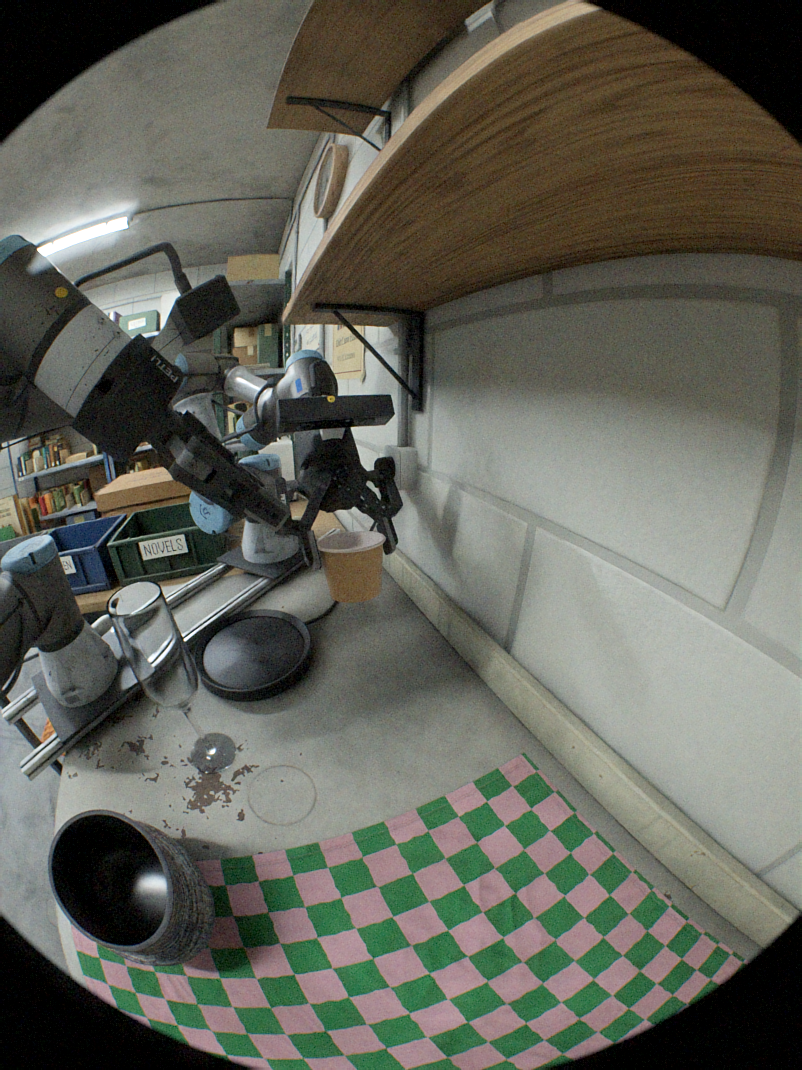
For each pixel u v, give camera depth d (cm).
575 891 14.9
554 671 33.9
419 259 25.0
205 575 61.6
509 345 32.5
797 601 10.7
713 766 14.9
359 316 48.6
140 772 23.9
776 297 7.8
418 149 9.3
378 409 34.4
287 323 49.6
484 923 13.8
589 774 24.8
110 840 13.0
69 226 74.2
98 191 61.9
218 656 42.0
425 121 7.2
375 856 20.7
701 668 17.8
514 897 15.8
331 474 37.5
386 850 21.3
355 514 96.4
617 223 12.6
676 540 20.0
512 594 39.7
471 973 9.1
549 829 21.8
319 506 36.7
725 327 12.4
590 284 21.3
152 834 14.3
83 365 11.6
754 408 12.4
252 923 12.5
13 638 17.0
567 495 29.8
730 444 14.7
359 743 33.0
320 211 76.3
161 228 134.3
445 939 12.7
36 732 76.6
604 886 14.4
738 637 15.1
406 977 9.2
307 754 31.1
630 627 24.6
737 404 13.5
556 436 29.7
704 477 17.1
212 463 16.9
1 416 10.4
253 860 18.6
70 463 197.3
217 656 42.0
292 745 32.0
